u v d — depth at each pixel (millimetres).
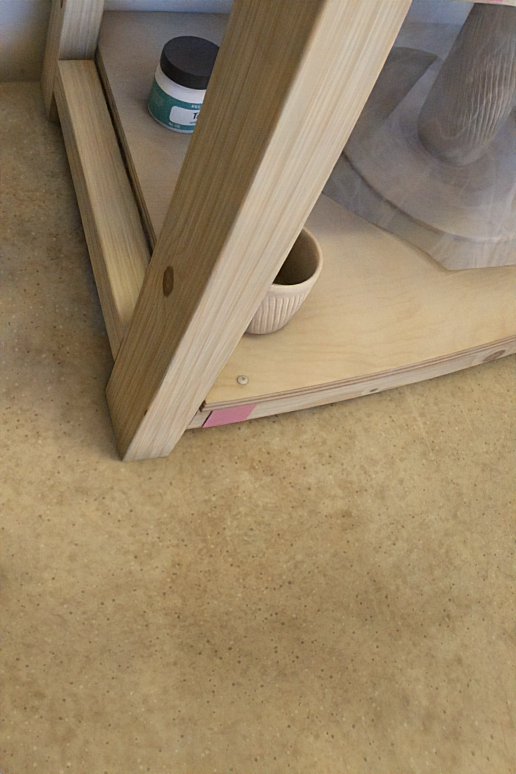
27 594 408
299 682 370
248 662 381
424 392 577
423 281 548
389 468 516
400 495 496
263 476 504
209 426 483
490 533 466
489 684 370
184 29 763
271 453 521
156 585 426
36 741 324
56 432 513
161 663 377
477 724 352
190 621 405
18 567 424
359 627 404
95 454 504
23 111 778
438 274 556
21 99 792
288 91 269
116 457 504
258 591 427
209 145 343
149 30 752
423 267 560
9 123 761
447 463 521
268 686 367
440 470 515
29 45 782
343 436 538
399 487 502
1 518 452
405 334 506
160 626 401
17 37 772
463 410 564
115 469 496
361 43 258
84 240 660
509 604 415
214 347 394
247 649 390
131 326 472
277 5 275
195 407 450
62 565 430
